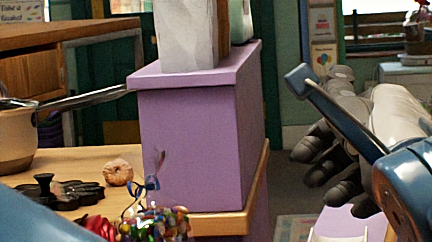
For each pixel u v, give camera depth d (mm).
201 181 1268
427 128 774
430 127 784
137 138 6236
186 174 1268
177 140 1263
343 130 677
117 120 6232
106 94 1650
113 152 1775
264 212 1710
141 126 1264
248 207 1297
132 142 6243
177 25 1259
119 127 6236
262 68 6093
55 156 1772
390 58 6014
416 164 609
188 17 1258
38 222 301
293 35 6046
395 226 648
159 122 1261
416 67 5574
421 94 5527
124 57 6165
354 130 680
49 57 2702
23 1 5832
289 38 6051
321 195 4843
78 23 3079
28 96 2589
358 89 6060
